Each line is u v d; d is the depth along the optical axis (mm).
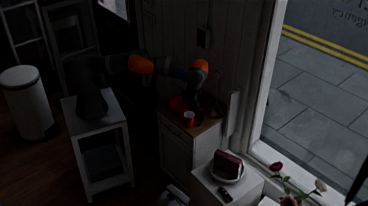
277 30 2325
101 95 2542
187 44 2721
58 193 2978
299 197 2010
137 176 3122
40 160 3269
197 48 2646
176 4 2618
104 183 2877
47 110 3404
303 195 2048
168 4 2693
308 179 2677
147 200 2924
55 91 4110
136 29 3222
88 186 2758
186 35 2683
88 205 2885
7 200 2917
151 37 3082
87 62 2334
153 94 3370
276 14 2104
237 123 2660
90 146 3220
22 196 2951
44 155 3318
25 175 3128
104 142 3321
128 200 2923
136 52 2231
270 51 2398
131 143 3446
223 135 2707
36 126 3361
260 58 2249
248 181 2343
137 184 3053
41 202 2906
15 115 3264
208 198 2338
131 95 3923
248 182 2336
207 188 2294
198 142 2493
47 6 2349
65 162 3251
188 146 2532
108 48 3867
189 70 2195
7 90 3071
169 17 2753
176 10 2648
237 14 2195
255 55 2271
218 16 2331
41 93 3263
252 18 2117
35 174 3138
